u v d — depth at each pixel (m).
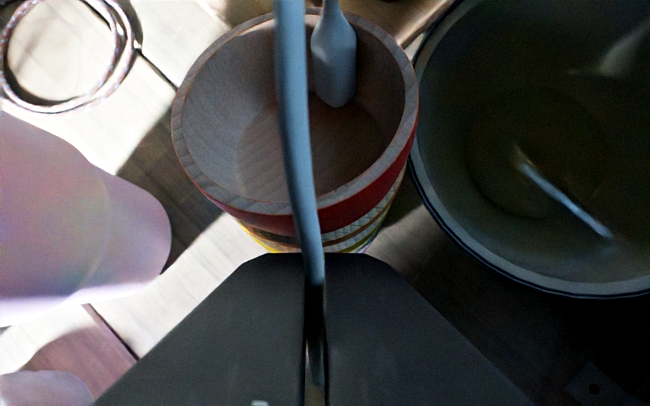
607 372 0.251
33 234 0.154
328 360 0.068
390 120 0.132
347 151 0.137
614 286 0.194
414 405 0.058
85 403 0.264
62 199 0.169
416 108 0.105
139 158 0.305
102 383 0.278
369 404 0.058
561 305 0.261
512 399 0.059
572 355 0.255
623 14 0.234
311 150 0.139
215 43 0.123
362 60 0.130
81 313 0.288
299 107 0.057
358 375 0.063
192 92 0.120
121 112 0.313
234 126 0.142
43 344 0.287
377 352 0.068
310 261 0.082
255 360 0.066
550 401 0.251
